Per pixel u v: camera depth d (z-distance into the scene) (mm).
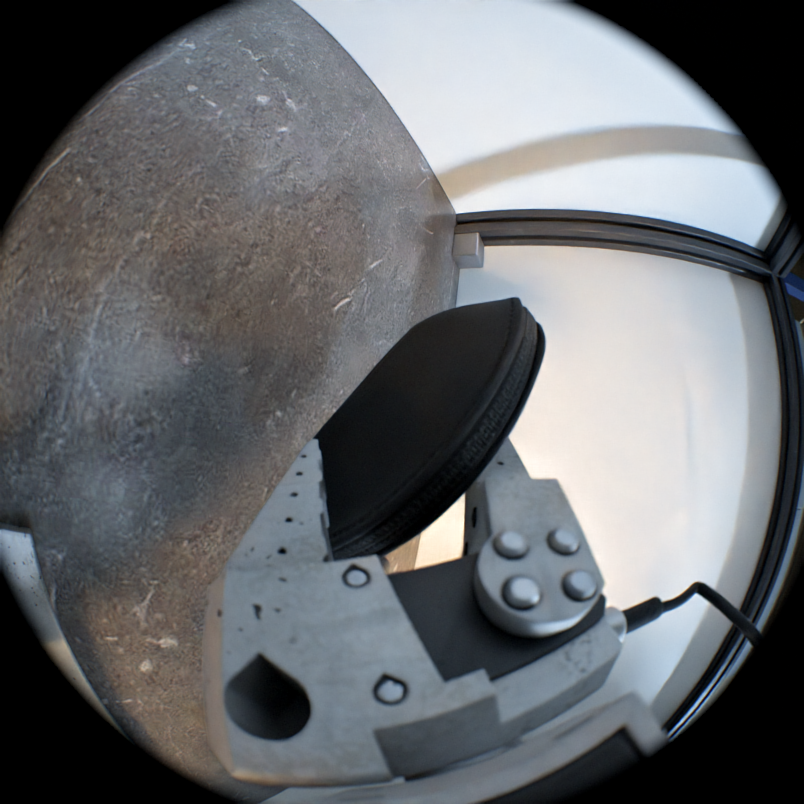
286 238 161
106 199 63
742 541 181
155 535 105
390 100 216
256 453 162
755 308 206
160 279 100
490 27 99
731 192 133
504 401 81
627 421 302
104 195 61
